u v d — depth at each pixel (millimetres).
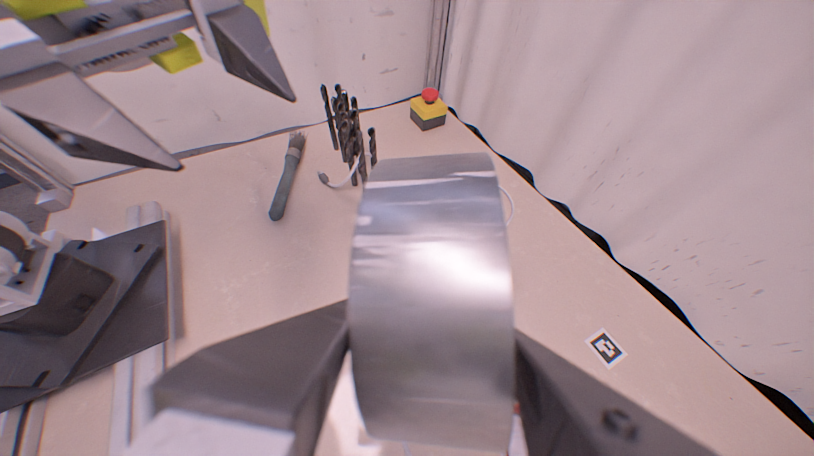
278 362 56
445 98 737
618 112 393
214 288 414
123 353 317
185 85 512
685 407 344
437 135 666
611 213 465
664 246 402
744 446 323
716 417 339
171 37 157
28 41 105
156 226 423
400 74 700
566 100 467
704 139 332
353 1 541
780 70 267
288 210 510
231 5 157
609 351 381
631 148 395
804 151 265
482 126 664
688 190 355
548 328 396
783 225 300
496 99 585
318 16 533
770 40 262
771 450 322
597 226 497
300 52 549
